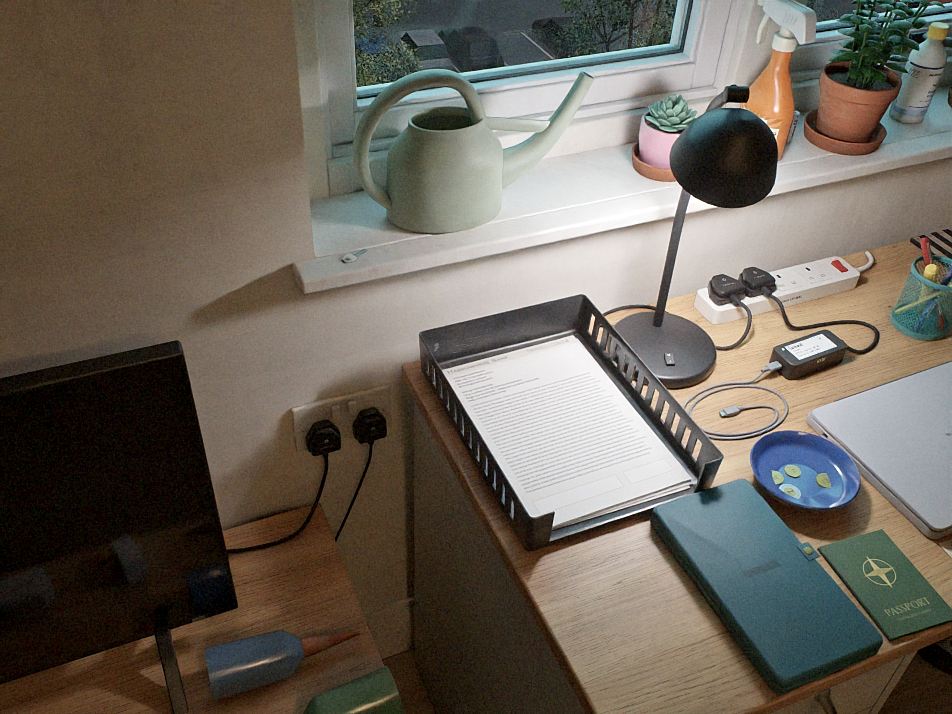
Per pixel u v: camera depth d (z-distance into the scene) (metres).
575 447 1.145
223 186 1.030
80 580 1.028
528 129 1.186
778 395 1.246
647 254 1.376
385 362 1.296
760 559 1.004
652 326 1.320
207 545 1.076
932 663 1.777
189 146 0.985
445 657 1.484
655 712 0.890
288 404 1.271
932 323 1.334
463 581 1.272
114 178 0.974
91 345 1.088
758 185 1.007
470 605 1.267
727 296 1.348
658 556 1.033
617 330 1.311
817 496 1.101
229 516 1.361
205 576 1.108
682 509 1.053
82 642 1.092
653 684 0.913
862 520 1.086
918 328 1.353
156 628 1.131
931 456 1.142
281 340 1.197
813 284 1.407
